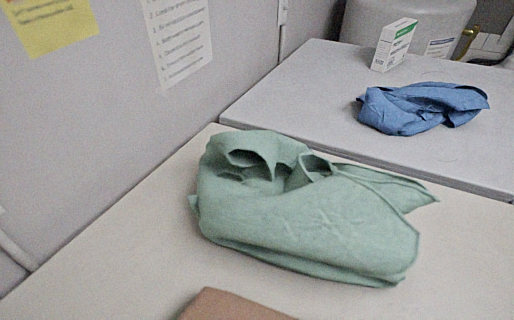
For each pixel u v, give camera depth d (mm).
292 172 607
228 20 906
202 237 617
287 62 1184
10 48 462
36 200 592
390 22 1341
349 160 781
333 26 1826
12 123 503
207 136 854
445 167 760
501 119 906
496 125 884
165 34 715
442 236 616
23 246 605
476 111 847
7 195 540
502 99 985
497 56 1749
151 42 688
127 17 613
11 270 602
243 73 1103
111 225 639
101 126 658
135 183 822
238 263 575
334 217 471
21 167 543
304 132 865
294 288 540
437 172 748
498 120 902
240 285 544
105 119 660
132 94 698
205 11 803
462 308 514
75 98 582
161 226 636
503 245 600
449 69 1136
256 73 1191
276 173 655
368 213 480
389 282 531
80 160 644
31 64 495
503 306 516
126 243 607
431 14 1283
